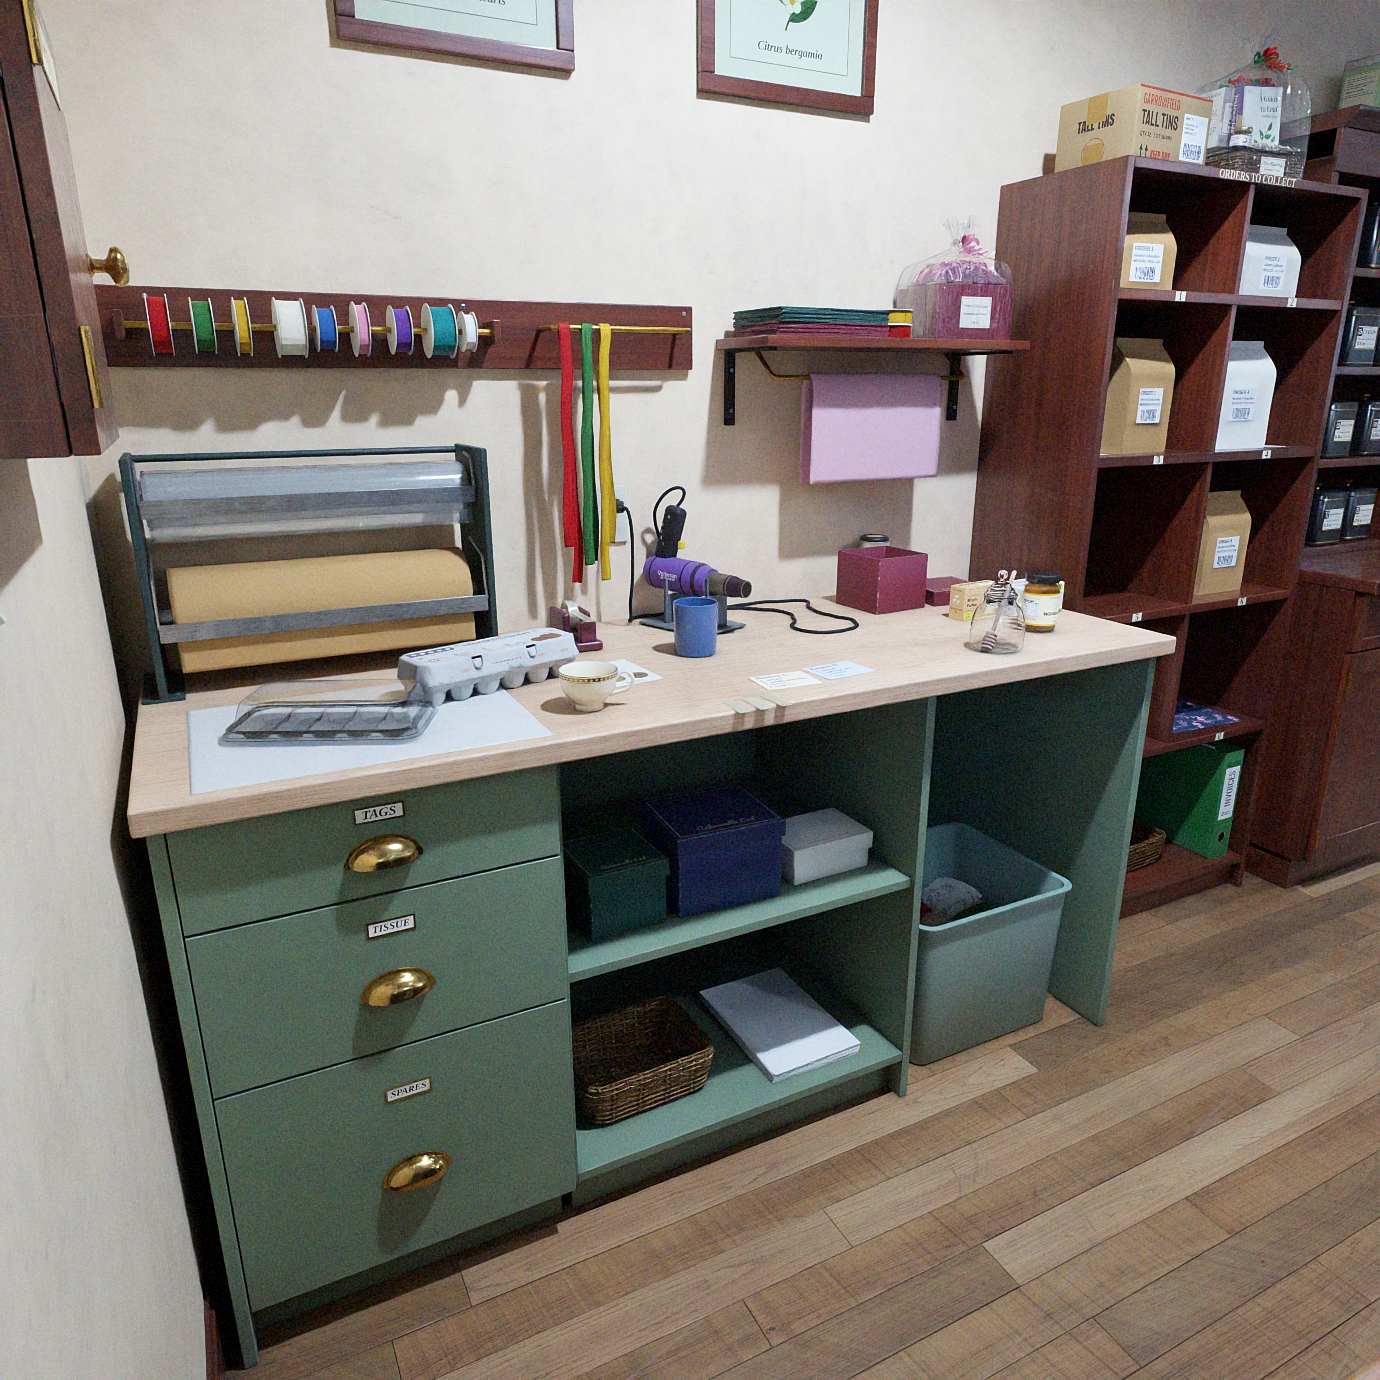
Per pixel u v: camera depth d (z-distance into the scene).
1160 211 2.293
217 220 1.558
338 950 1.320
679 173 1.874
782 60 1.897
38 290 0.672
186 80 1.493
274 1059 1.320
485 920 1.410
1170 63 2.340
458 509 1.750
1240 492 2.510
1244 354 2.354
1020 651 1.802
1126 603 2.385
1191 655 2.816
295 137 1.576
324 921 1.301
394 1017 1.385
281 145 1.570
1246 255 2.232
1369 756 2.708
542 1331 1.484
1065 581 2.199
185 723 1.427
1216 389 2.230
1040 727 2.213
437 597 1.688
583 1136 1.720
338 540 1.768
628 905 1.638
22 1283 0.523
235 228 1.572
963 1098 1.965
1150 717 2.511
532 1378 1.412
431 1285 1.559
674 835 1.662
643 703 1.512
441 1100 1.457
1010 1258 1.605
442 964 1.397
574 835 2.008
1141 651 1.865
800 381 2.112
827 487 2.215
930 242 2.168
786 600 2.212
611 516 1.911
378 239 1.669
